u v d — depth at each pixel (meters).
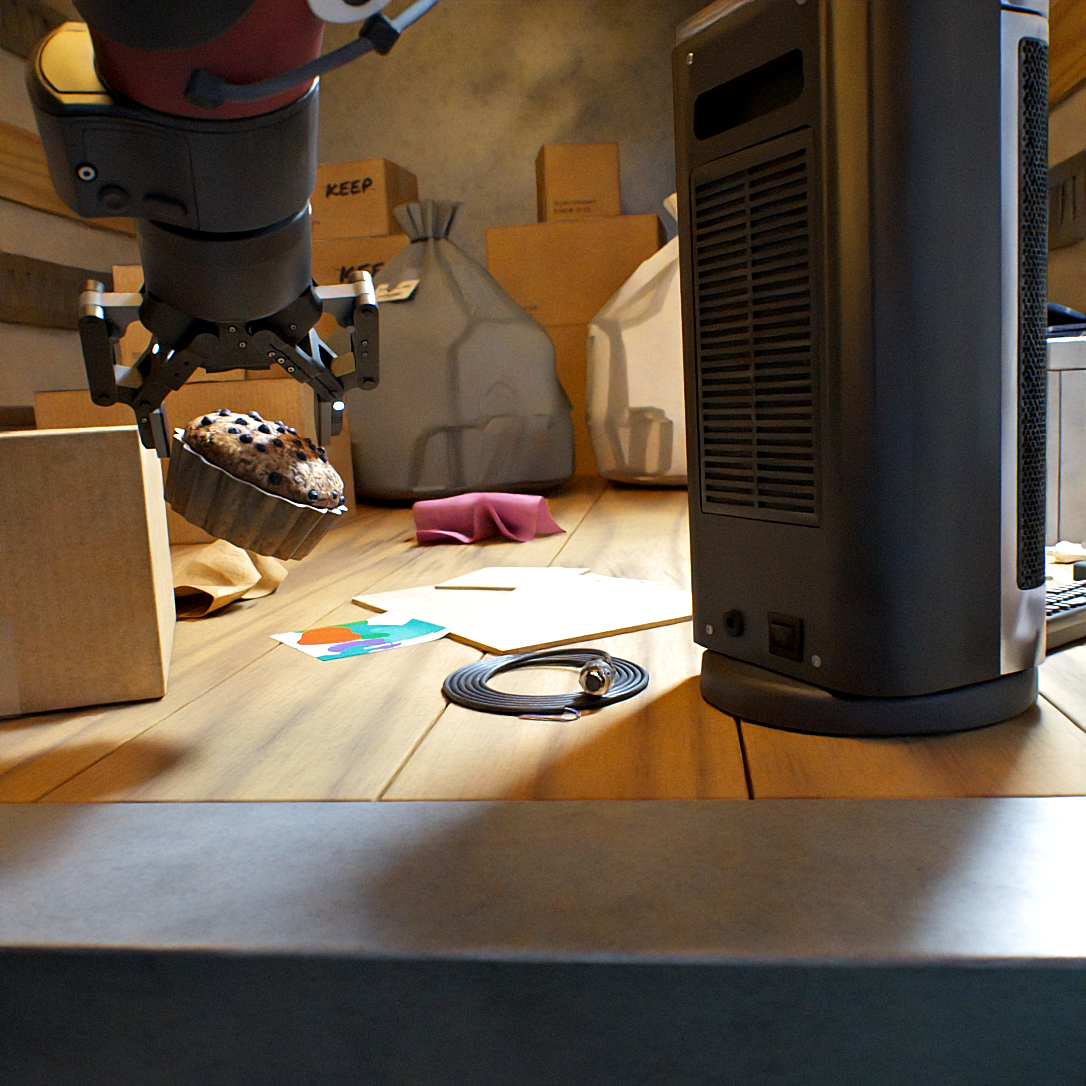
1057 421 1.035
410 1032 0.345
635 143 2.550
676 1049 0.335
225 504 0.544
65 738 0.592
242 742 0.568
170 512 1.451
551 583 0.952
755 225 0.542
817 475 0.515
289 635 0.829
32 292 2.022
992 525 0.515
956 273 0.490
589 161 2.276
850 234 0.483
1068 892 0.356
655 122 2.538
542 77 2.555
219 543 0.982
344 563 1.202
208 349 0.510
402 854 0.415
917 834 0.408
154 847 0.435
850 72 0.473
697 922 0.350
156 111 0.395
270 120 0.406
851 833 0.412
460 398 1.732
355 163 2.318
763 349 0.542
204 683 0.697
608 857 0.403
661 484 1.882
